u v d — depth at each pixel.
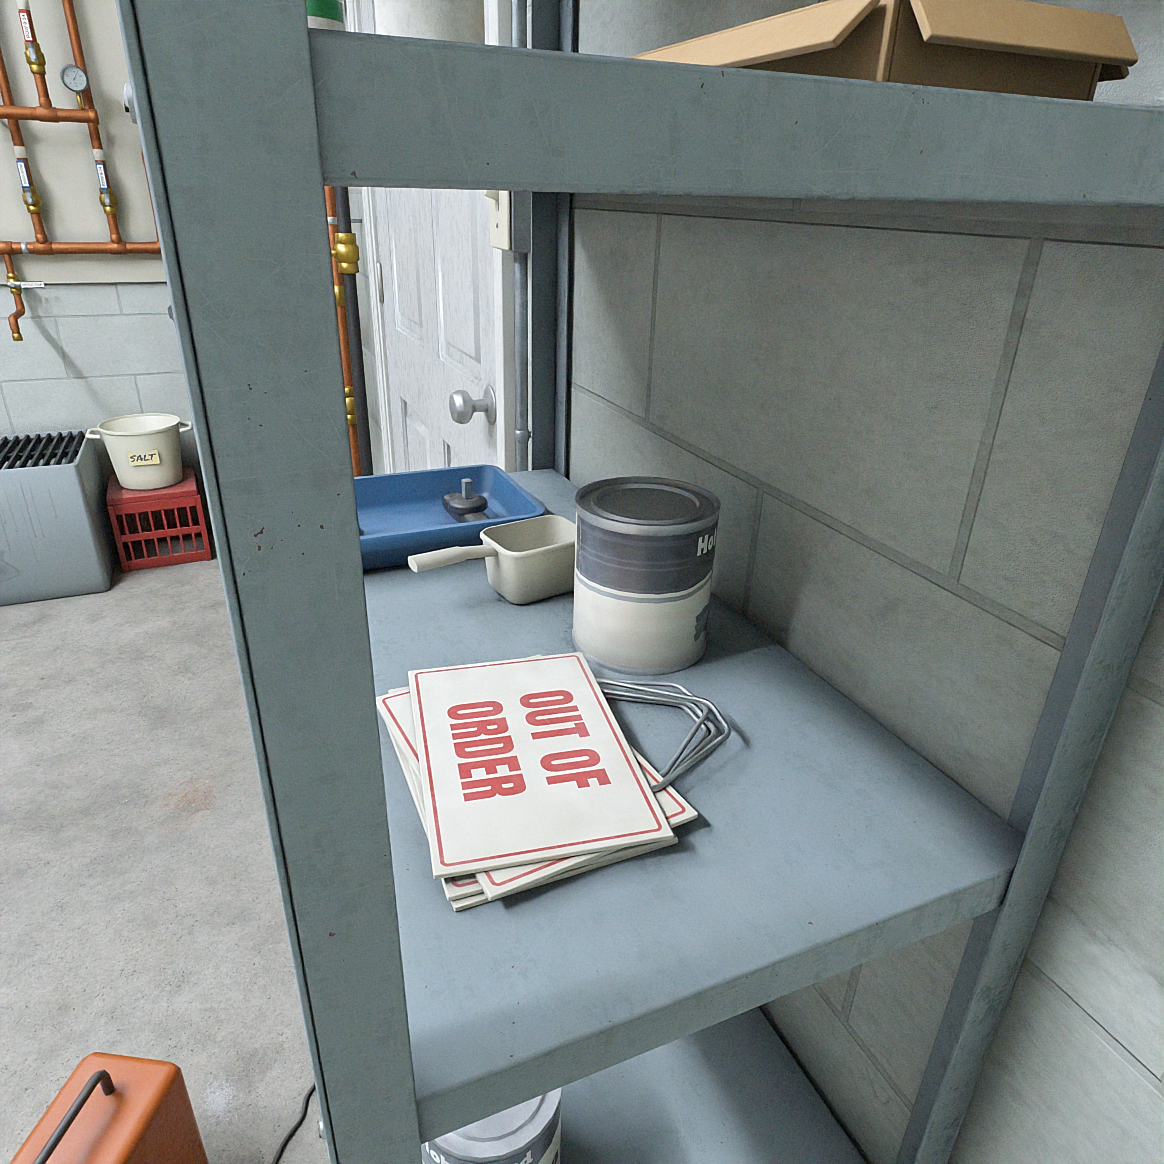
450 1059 0.341
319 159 0.176
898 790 0.503
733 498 0.712
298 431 0.197
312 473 0.203
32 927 1.477
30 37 2.269
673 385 0.777
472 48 0.183
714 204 0.672
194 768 1.888
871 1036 0.648
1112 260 0.385
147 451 2.726
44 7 2.382
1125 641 0.388
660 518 0.588
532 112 0.193
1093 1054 0.462
